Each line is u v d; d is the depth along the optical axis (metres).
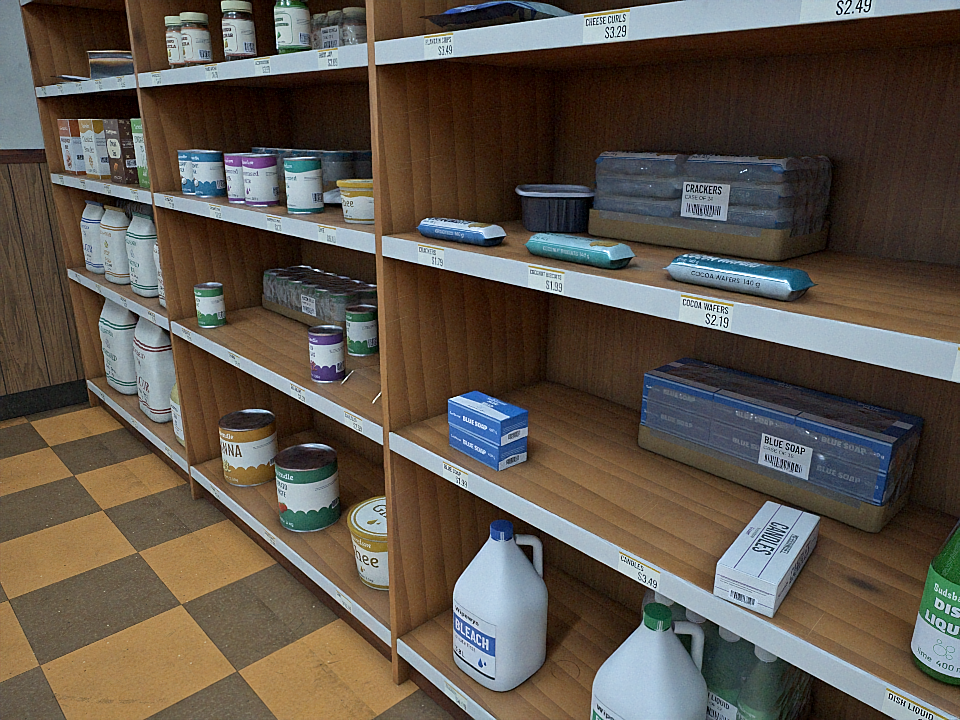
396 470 1.342
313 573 1.679
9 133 2.604
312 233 1.358
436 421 1.355
